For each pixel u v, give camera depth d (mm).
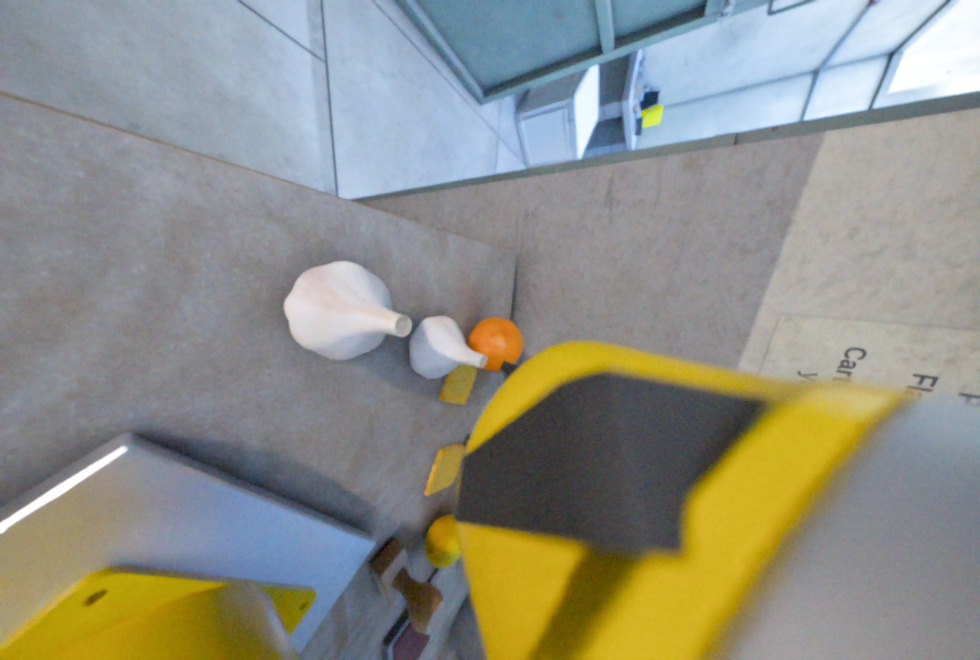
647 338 311
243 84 641
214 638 102
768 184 234
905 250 201
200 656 96
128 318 96
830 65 1963
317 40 746
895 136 194
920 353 205
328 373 166
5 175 73
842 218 214
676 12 871
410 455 254
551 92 1647
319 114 787
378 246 177
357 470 202
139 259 95
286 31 686
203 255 109
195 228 106
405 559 249
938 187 188
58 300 84
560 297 362
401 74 980
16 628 82
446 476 313
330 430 175
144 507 100
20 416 82
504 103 1568
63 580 87
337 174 864
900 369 212
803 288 234
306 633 176
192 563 116
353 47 826
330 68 786
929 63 2028
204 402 119
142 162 92
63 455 90
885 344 214
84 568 91
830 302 227
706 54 1960
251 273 123
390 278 191
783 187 229
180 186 100
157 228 97
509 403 56
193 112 585
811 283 231
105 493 91
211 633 104
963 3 1623
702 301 275
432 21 988
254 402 135
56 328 85
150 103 535
